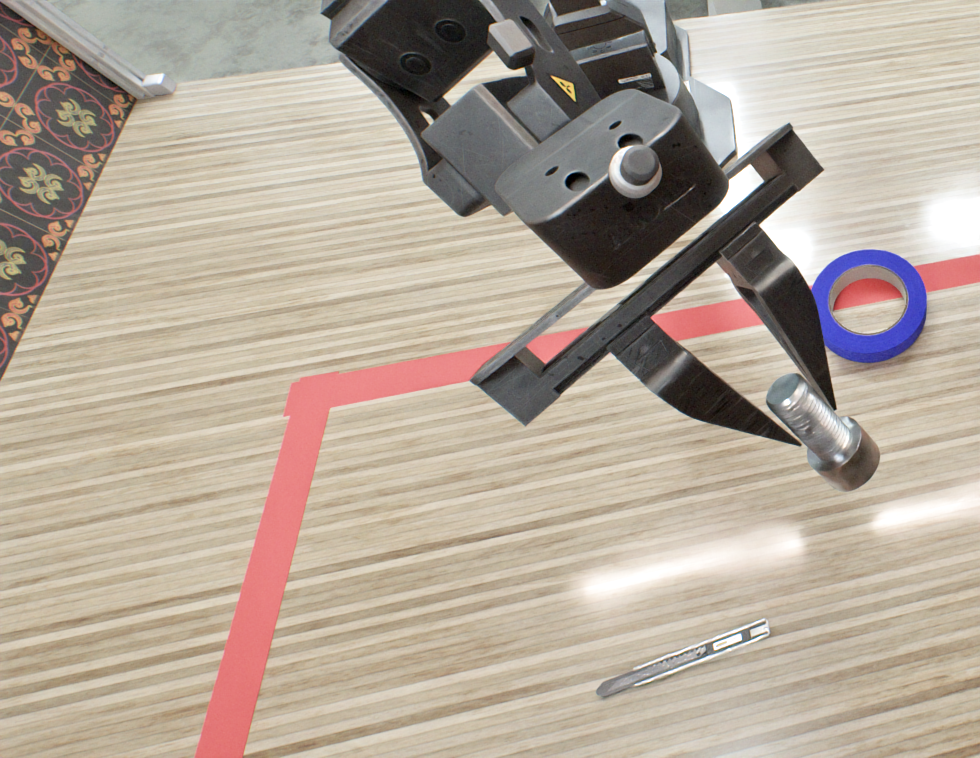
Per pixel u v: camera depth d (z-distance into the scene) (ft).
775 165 0.898
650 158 0.452
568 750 1.625
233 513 1.877
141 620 1.743
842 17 2.940
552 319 0.739
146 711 1.647
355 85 2.681
